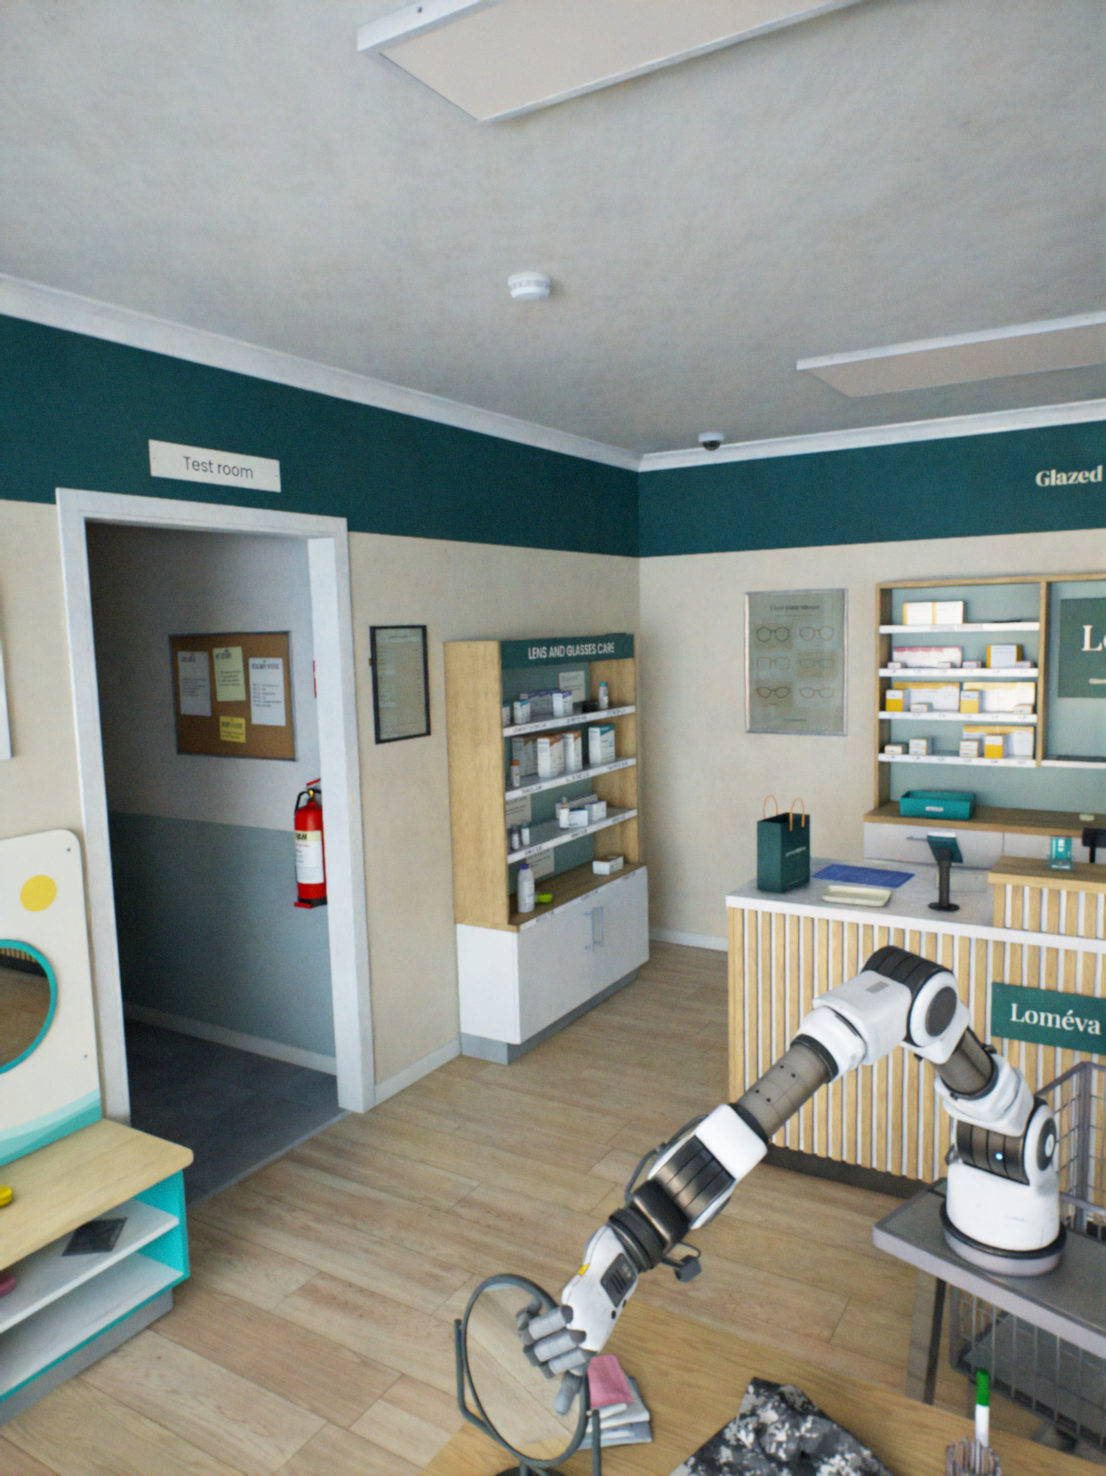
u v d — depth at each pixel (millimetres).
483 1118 3810
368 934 3876
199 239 2343
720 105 1798
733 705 5489
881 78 1722
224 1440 2322
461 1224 3137
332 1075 4213
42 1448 2314
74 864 2792
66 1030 2789
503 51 1553
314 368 3452
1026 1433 2281
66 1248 2592
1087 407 4442
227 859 4426
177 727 4483
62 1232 2379
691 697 5610
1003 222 2372
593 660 4724
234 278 2607
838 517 5093
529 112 1804
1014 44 1630
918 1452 1309
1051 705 4675
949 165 2063
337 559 3647
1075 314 3124
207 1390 2477
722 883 5637
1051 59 1677
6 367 2619
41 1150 2729
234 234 2320
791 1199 3225
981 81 1740
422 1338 2638
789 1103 1138
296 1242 3068
